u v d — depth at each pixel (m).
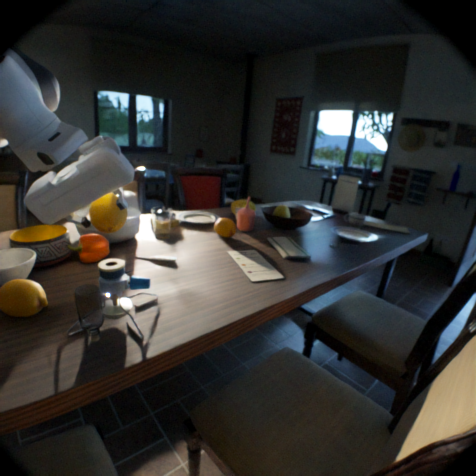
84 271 0.670
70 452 0.494
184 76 4.720
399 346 0.913
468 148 2.677
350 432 0.600
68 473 0.450
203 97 5.111
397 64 3.038
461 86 2.552
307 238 1.093
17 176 1.218
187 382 1.277
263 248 0.939
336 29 3.170
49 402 0.331
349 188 1.557
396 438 0.424
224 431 0.594
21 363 0.373
